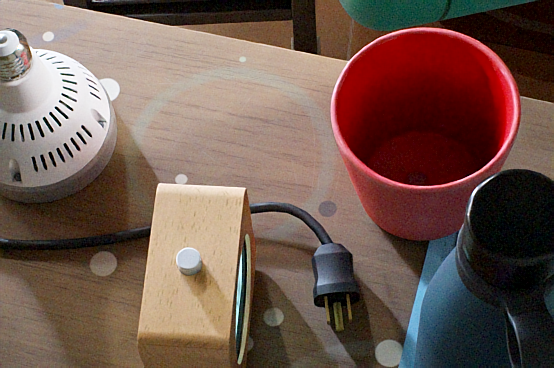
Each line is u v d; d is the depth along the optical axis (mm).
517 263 580
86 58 939
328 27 1903
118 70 933
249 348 845
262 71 928
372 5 391
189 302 751
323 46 1890
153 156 904
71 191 889
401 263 864
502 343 647
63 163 866
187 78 928
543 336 592
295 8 1673
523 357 590
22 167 862
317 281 839
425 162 883
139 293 863
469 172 879
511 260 580
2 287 869
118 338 851
